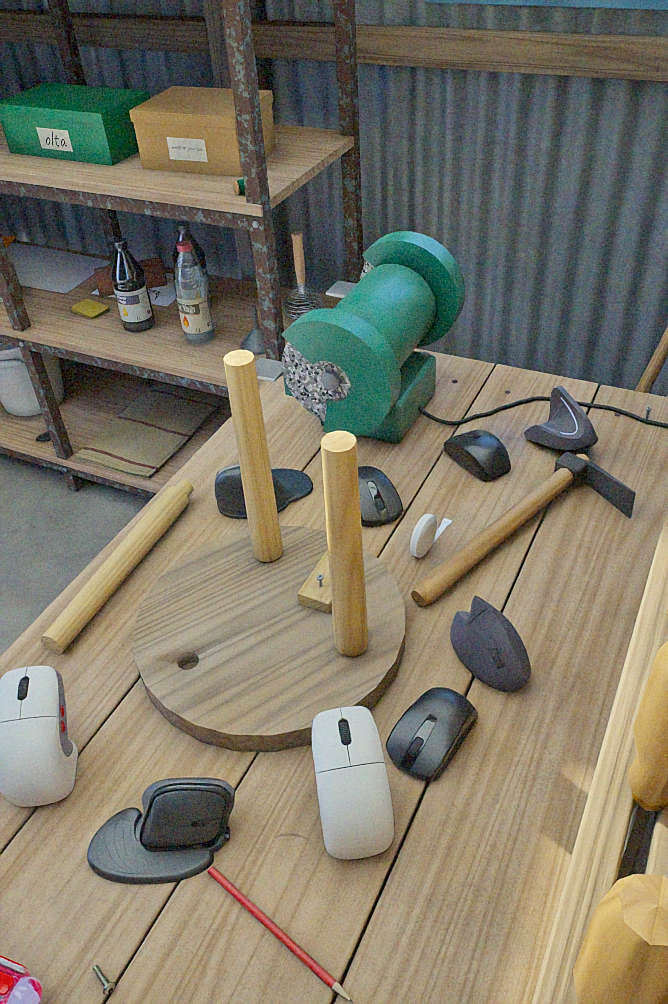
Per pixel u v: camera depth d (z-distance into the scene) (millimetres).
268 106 1774
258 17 1966
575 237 1946
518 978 649
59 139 1841
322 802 699
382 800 697
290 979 657
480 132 1886
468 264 2107
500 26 1745
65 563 2298
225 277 2343
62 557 2317
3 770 748
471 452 1103
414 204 2068
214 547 996
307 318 1032
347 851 704
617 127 1754
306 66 1974
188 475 1153
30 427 2590
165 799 718
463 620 890
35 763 749
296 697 825
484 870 715
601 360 2119
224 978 661
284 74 2018
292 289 2263
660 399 1228
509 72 1734
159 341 2088
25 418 2630
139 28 2045
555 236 1974
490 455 1094
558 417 1140
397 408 1135
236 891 706
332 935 681
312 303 2195
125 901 712
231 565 971
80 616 931
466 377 1302
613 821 337
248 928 689
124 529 1075
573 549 1002
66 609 934
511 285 2100
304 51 1897
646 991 221
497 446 1103
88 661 913
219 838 738
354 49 1782
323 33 1853
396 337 1090
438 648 899
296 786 784
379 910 694
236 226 1658
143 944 684
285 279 2407
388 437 1172
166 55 2127
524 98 1806
